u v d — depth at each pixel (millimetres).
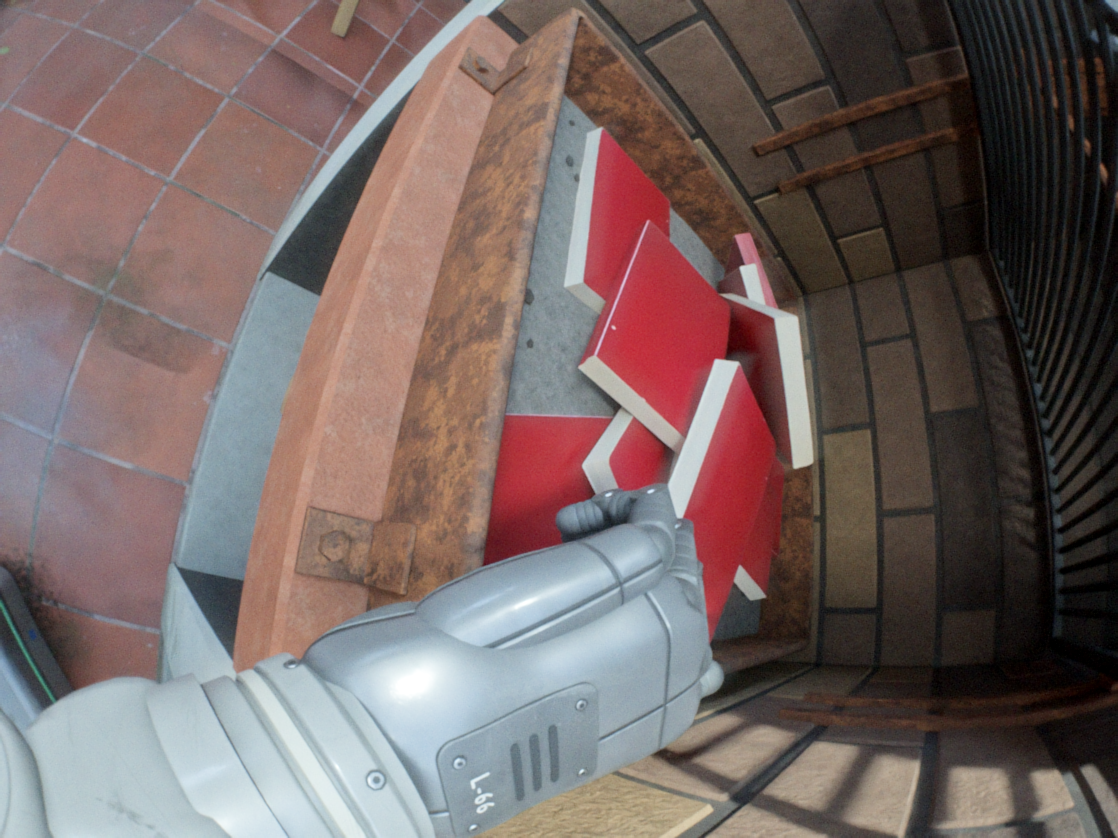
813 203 496
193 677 70
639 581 115
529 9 327
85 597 488
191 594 402
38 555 437
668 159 437
